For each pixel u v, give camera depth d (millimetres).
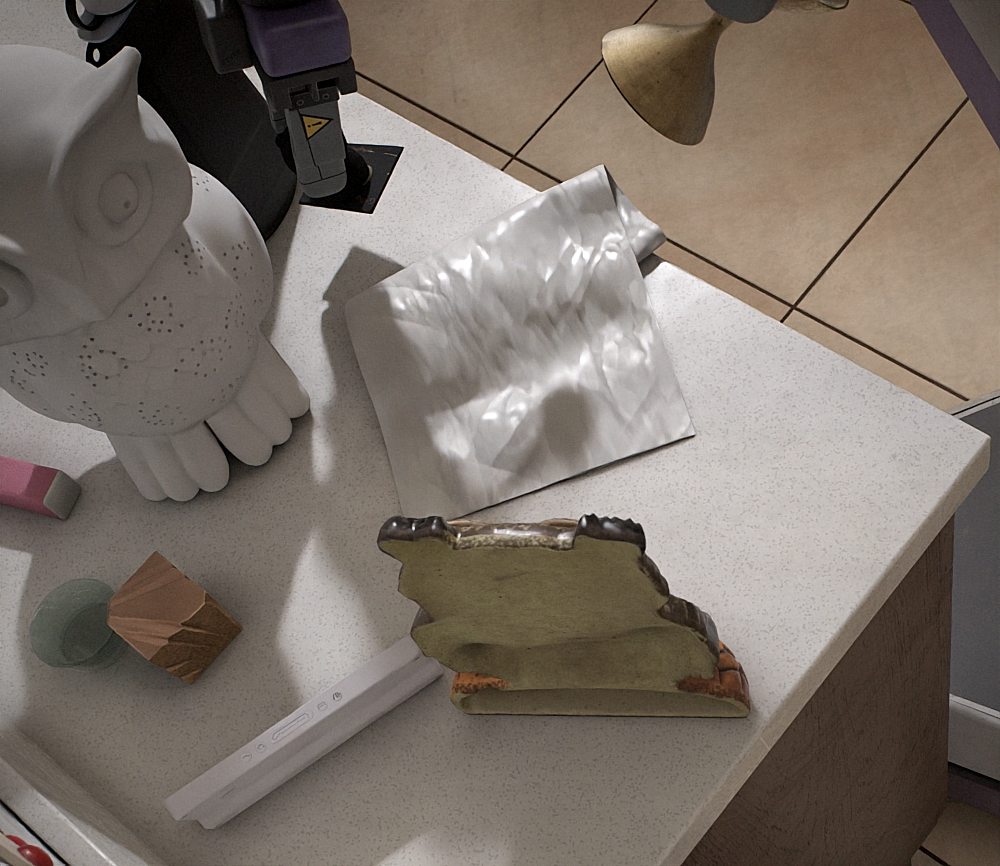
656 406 841
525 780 773
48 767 799
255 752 745
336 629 832
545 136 2124
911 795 1292
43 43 1074
